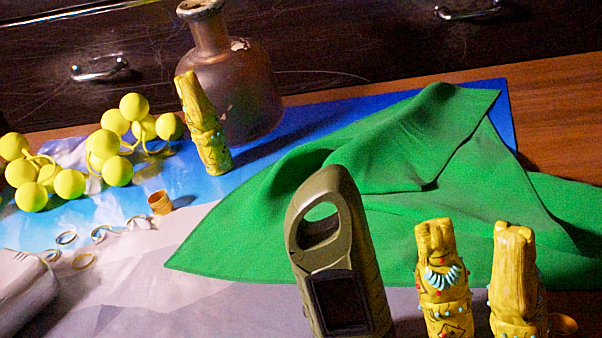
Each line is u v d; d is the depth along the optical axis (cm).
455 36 80.9
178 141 75.8
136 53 88.4
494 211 53.0
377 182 58.0
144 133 75.8
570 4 76.9
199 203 64.5
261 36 84.6
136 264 58.8
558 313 42.1
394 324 46.3
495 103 67.0
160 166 72.2
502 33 79.8
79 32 88.0
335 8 81.2
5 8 87.8
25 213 70.5
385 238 53.8
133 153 76.0
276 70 86.8
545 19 78.2
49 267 56.3
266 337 48.1
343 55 84.3
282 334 47.9
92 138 69.7
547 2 77.1
